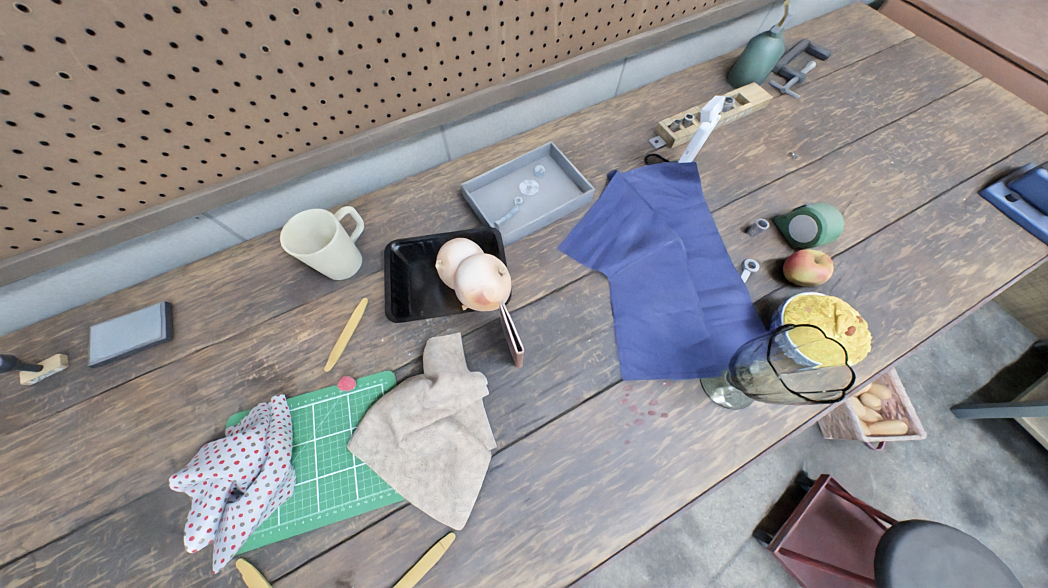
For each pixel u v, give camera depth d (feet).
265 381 1.630
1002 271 1.854
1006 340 4.700
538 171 2.080
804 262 1.689
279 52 1.279
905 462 4.102
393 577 1.329
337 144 1.669
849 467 4.083
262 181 1.634
